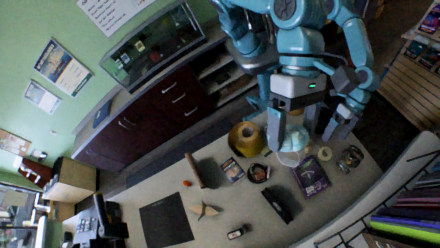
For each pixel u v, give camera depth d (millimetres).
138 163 2035
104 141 1452
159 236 527
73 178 1736
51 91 1042
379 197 179
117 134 1466
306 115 256
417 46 449
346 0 259
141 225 587
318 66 150
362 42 240
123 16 953
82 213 617
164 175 684
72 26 779
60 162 1642
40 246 548
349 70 109
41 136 1290
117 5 856
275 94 209
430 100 512
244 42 645
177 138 1962
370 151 934
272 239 386
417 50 461
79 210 2129
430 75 459
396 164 185
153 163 1910
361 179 344
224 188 547
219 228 472
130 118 1390
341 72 113
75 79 1121
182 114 1653
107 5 814
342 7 264
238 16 441
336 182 386
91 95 1359
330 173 411
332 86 1417
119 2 845
